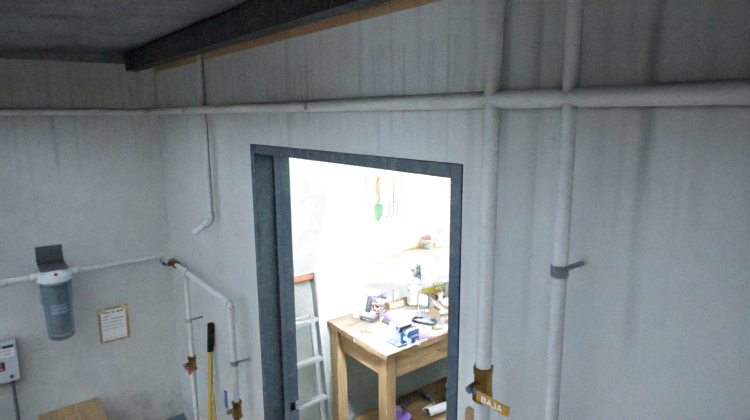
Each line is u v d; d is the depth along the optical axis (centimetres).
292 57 134.5
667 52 62.5
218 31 140.0
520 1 78.0
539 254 80.7
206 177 186.1
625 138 67.8
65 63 213.4
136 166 236.1
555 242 70.1
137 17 138.0
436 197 360.6
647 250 67.2
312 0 101.1
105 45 193.7
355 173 315.0
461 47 88.3
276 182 164.8
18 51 201.1
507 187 84.1
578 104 65.2
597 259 73.0
